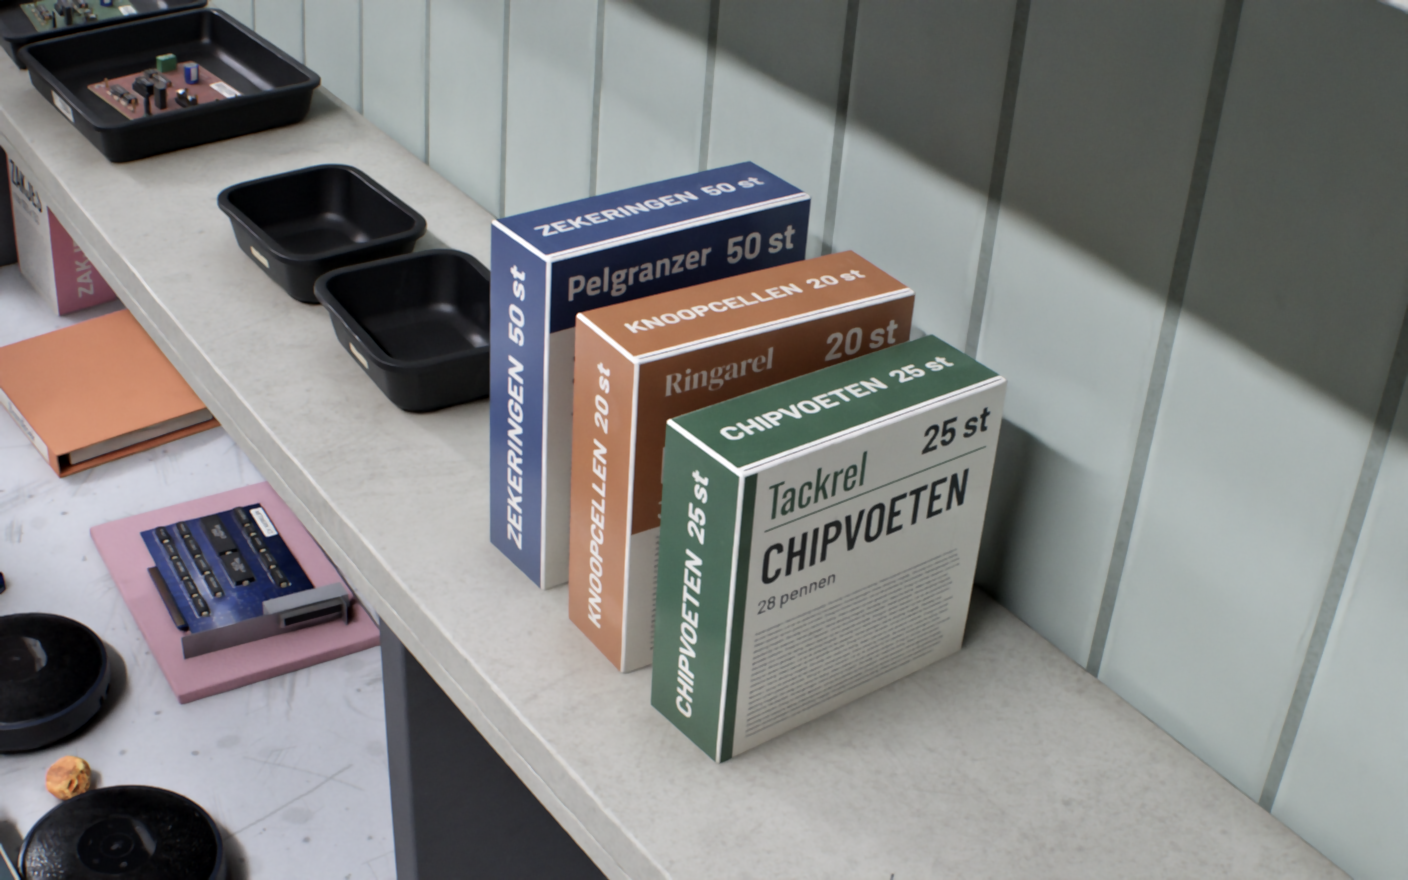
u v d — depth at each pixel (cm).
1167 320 65.7
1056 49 65.9
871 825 65.1
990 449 68.5
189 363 90.9
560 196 98.9
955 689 72.1
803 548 64.0
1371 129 55.7
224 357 88.4
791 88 79.5
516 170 102.1
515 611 73.6
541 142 98.9
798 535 63.4
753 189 73.3
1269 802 68.3
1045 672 73.5
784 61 79.3
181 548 128.3
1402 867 63.4
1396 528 59.6
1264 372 62.5
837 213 79.5
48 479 136.1
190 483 137.5
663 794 65.5
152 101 114.0
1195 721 70.3
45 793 107.6
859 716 70.2
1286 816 67.6
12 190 159.1
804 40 77.8
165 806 103.4
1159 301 65.6
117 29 119.7
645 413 64.5
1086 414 70.5
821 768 67.5
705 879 62.1
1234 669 67.8
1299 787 66.6
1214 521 66.5
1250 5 58.0
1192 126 61.8
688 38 84.7
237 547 129.0
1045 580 75.3
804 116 79.4
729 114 83.9
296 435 83.0
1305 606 64.0
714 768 66.9
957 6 69.5
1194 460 66.5
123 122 105.2
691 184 73.2
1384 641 61.4
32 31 125.8
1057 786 67.8
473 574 75.4
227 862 104.9
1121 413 68.9
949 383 66.4
